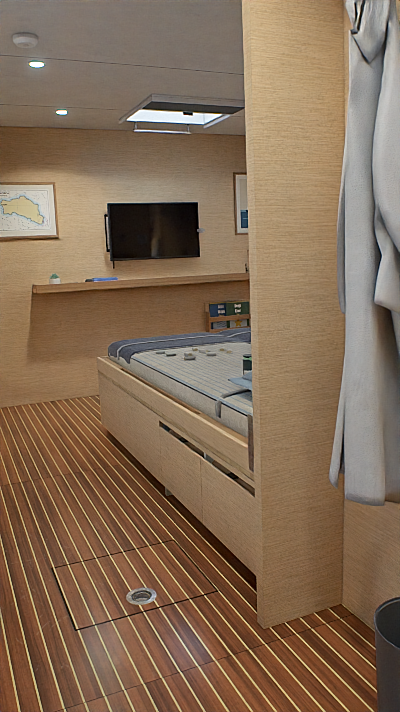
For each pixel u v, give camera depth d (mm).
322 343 1641
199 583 1963
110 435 3615
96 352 4610
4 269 4248
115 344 3450
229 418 2073
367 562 1678
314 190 1560
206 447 2149
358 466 1377
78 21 2305
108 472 3002
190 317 4882
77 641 1683
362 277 1338
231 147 4807
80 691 1483
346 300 1365
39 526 2424
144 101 3567
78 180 4363
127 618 1785
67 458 3232
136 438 2967
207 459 2215
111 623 1763
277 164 1506
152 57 2788
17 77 2996
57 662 1595
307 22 1481
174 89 3368
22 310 4341
